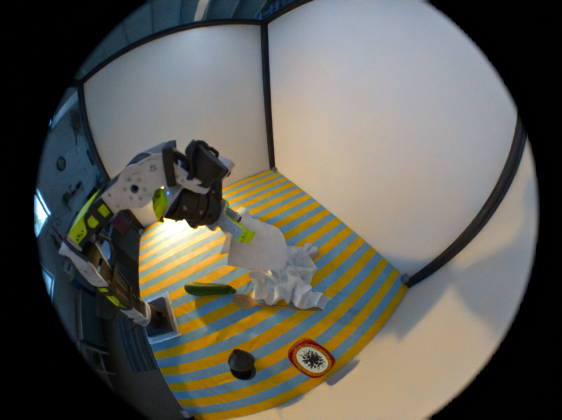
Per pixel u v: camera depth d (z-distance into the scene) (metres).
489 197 0.098
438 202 0.253
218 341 0.305
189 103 0.461
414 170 0.291
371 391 0.082
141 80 0.224
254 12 1.117
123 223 1.518
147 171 0.110
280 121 0.697
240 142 0.759
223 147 0.717
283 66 0.456
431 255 0.306
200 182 0.162
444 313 0.116
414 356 0.094
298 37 0.297
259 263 0.429
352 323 0.346
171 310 0.338
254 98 0.632
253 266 0.423
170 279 0.439
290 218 0.676
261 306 0.406
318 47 0.286
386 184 0.391
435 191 0.253
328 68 0.325
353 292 0.423
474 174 0.131
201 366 0.223
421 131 0.224
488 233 0.091
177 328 0.297
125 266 0.796
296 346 0.267
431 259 0.308
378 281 0.438
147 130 0.399
